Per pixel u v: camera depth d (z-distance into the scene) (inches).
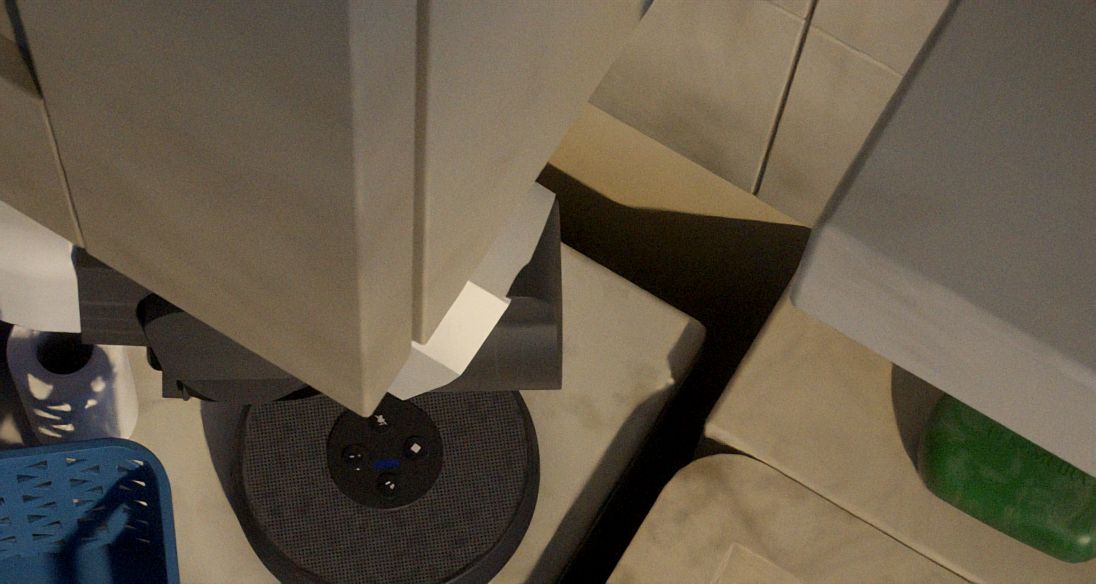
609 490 42.27
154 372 42.47
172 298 21.26
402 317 20.23
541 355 30.26
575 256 43.63
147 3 16.24
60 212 21.00
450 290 21.16
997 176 19.68
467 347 29.46
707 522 40.78
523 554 41.66
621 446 42.42
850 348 41.98
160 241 20.16
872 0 35.55
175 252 20.18
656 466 47.61
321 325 19.71
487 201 20.64
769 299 46.35
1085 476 40.14
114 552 41.07
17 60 19.13
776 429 41.40
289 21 15.26
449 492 40.59
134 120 18.17
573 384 42.76
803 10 36.78
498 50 18.21
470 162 19.30
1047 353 19.19
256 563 41.37
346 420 40.89
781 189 41.81
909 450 41.39
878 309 20.01
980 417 40.41
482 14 17.23
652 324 43.23
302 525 40.27
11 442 41.90
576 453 42.33
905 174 19.65
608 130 44.19
